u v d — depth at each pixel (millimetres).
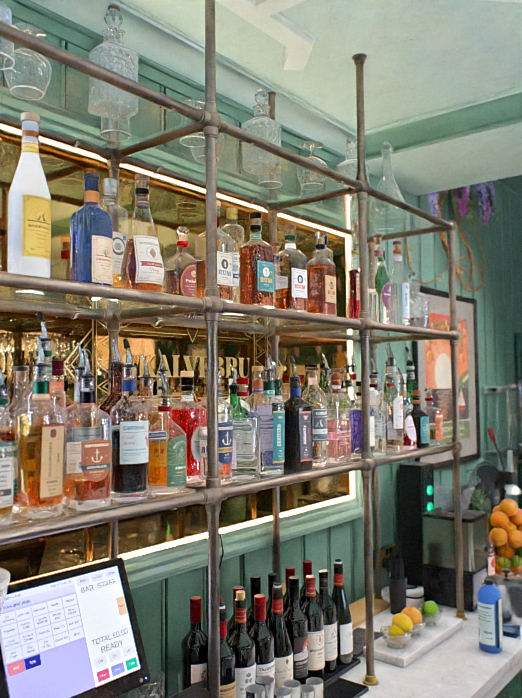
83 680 1392
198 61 2056
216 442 1491
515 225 4513
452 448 2501
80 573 1488
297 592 1946
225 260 1637
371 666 1985
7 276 1110
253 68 2159
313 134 2587
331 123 2582
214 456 1487
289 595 1952
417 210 2346
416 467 2944
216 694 1461
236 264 1897
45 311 1565
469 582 2593
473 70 2188
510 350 4336
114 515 1263
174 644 1944
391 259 3094
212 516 1479
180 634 1964
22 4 1622
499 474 3511
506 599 2430
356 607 2609
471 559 2596
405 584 2575
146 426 1378
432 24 1905
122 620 1512
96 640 1448
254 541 2189
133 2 1781
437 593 2673
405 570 2958
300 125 2515
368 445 2018
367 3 1796
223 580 2118
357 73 2078
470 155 2744
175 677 1942
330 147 2689
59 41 1723
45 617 1389
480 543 2659
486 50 2057
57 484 1214
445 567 2655
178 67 2024
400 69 2176
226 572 2130
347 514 2640
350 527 2728
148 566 1838
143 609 1859
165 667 1926
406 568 2955
